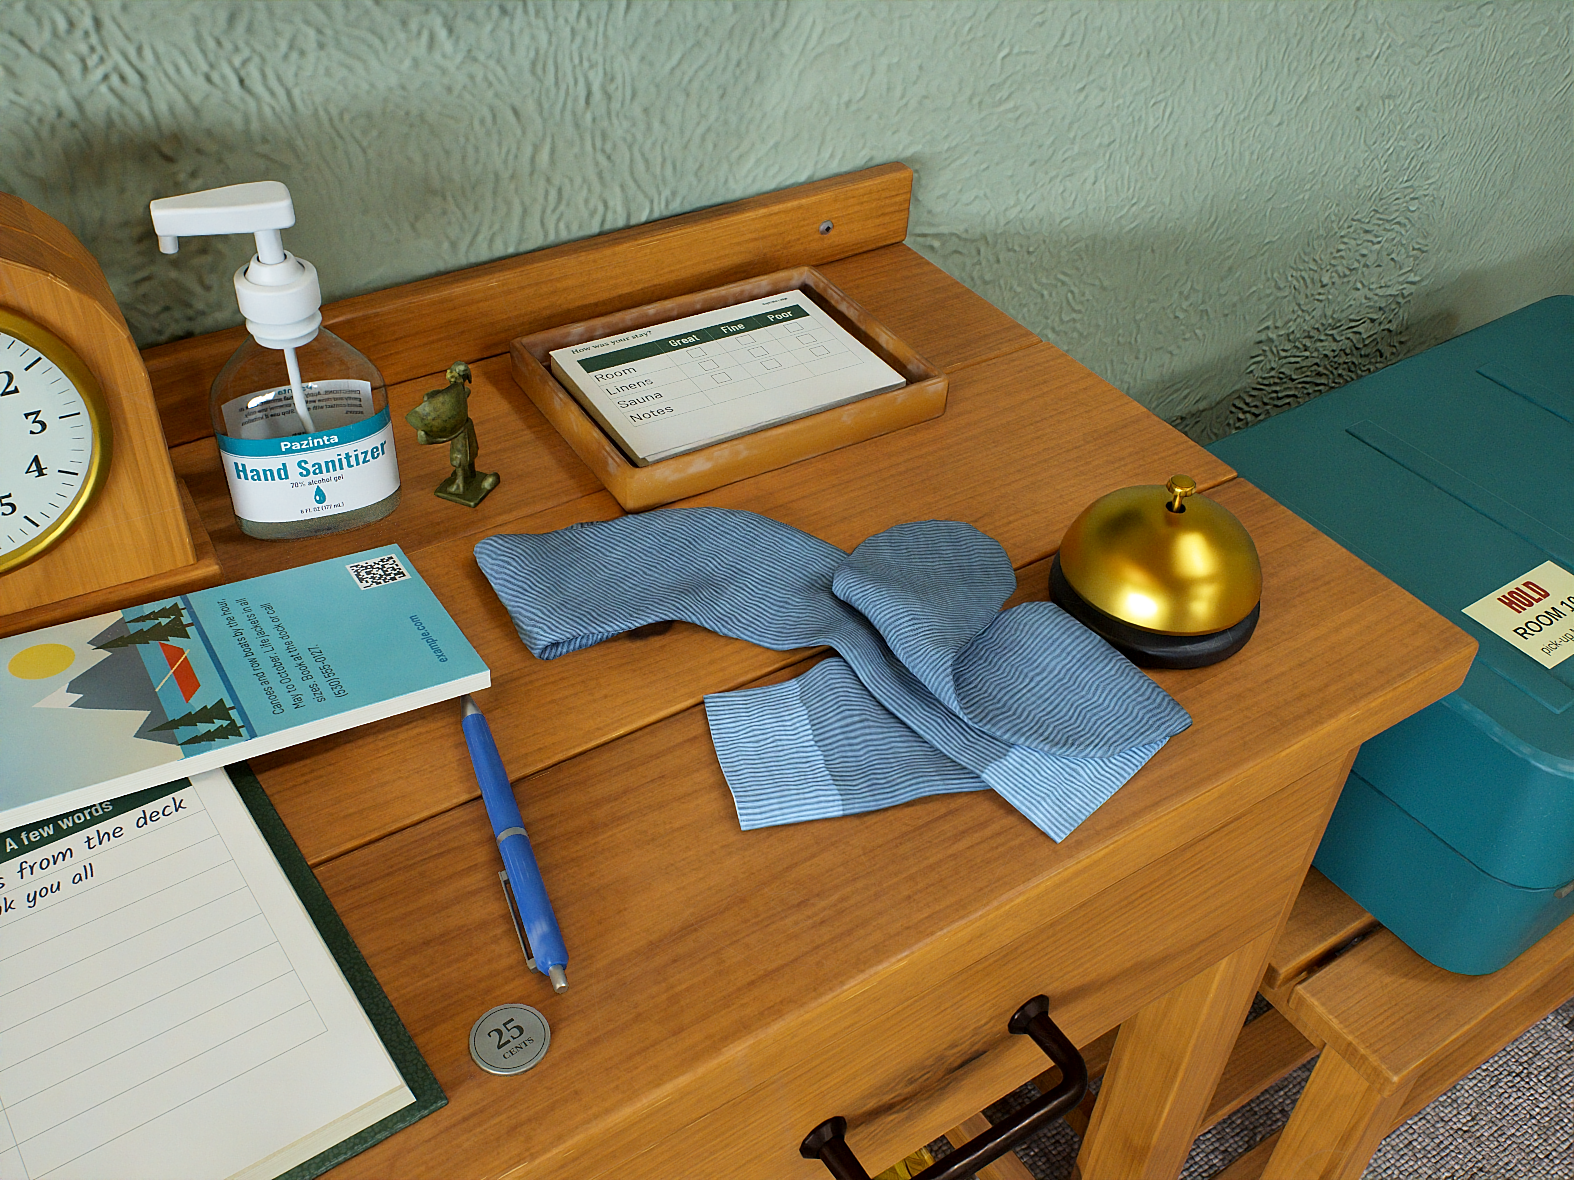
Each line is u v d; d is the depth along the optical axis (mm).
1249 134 1015
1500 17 1103
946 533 649
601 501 663
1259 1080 1277
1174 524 587
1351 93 1053
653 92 735
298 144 651
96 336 523
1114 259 1010
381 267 707
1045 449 710
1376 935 951
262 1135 415
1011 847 523
